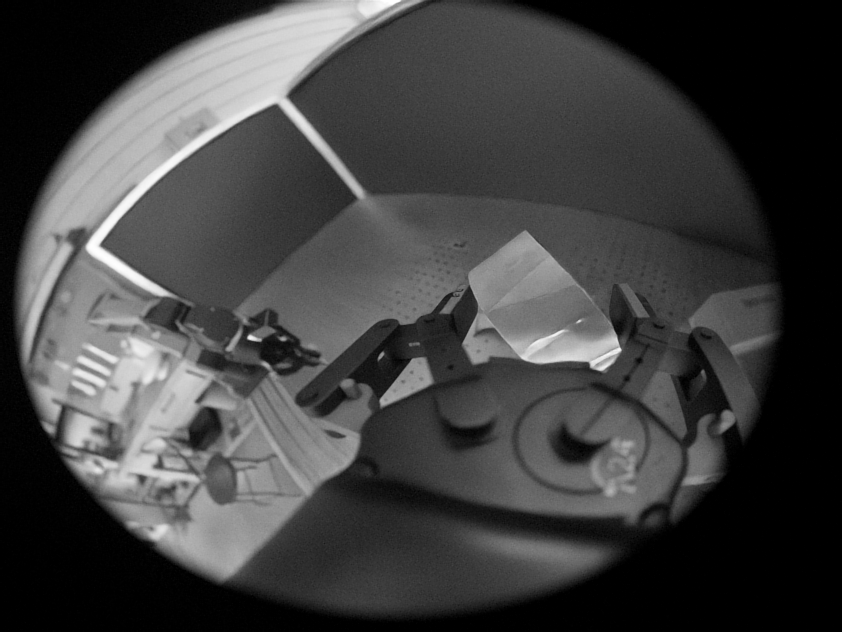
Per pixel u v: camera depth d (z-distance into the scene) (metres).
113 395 1.010
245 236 0.842
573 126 0.316
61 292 0.638
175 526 1.092
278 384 0.520
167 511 1.273
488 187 0.639
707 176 0.188
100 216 0.726
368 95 0.495
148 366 0.808
